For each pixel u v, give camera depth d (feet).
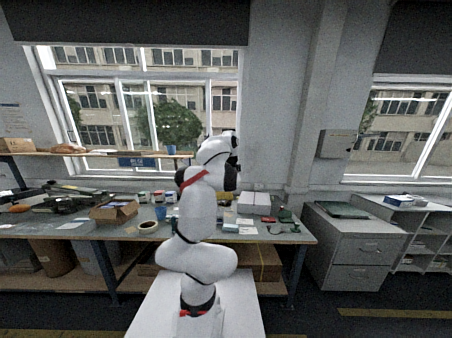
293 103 4.041
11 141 3.619
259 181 4.836
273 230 2.863
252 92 3.957
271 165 4.647
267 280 3.478
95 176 4.781
